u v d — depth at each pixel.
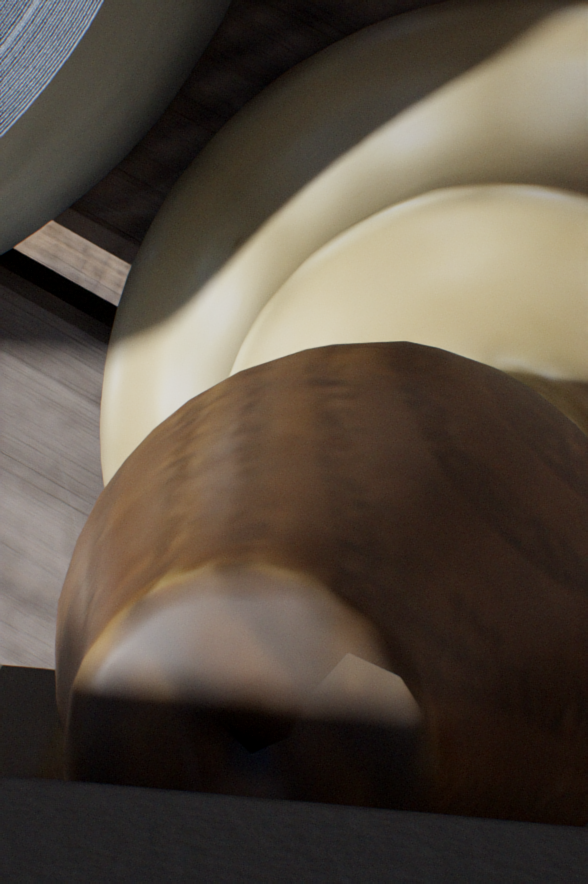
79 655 0.092
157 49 0.224
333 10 0.241
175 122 0.244
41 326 0.248
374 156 0.220
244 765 0.085
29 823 0.065
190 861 0.063
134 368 0.237
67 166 0.228
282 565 0.085
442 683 0.086
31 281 0.250
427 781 0.083
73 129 0.218
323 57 0.237
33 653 0.250
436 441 0.098
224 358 0.218
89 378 0.247
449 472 0.097
